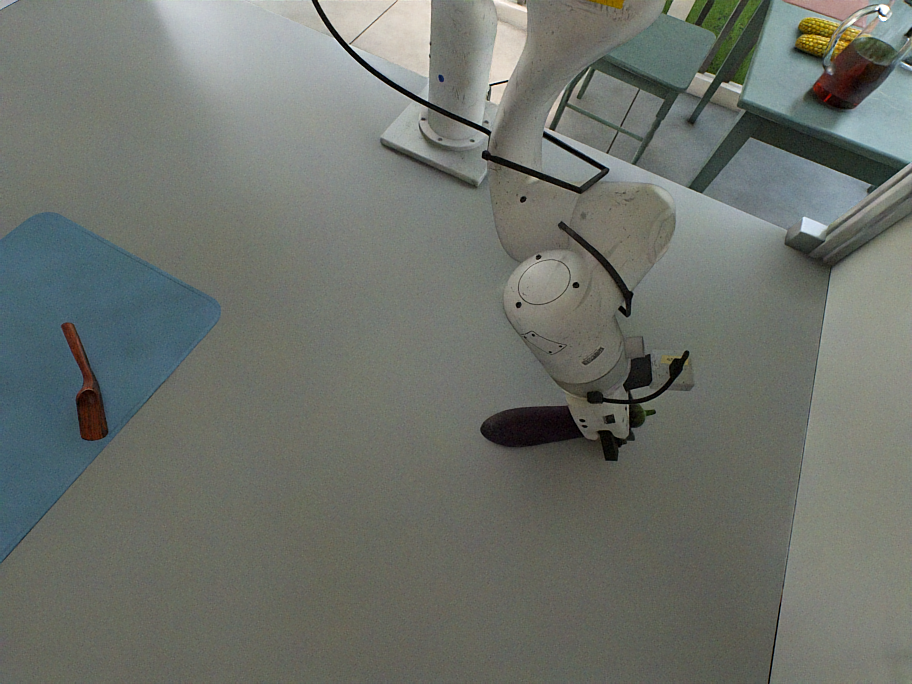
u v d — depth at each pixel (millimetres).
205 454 509
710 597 488
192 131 724
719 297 666
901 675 351
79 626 431
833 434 537
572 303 297
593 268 305
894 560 399
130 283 594
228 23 853
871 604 399
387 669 436
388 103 792
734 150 1216
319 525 487
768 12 1275
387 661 439
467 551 488
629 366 400
